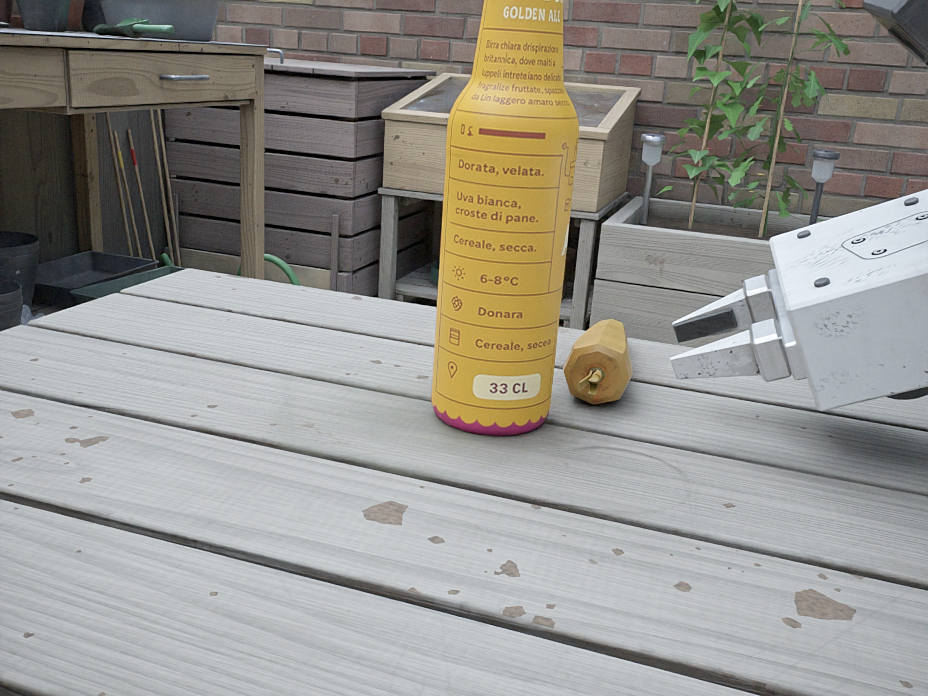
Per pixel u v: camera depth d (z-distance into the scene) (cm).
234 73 211.4
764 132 284.7
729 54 281.7
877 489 37.4
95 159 245.4
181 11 199.7
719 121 267.3
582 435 40.7
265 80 262.8
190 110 273.2
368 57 319.4
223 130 271.5
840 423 44.2
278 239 275.4
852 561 31.8
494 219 36.8
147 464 35.2
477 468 36.8
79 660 24.2
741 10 277.5
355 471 35.8
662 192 299.2
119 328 50.6
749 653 26.4
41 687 23.2
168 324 51.9
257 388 43.4
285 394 42.9
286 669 24.4
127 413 40.1
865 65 271.3
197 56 197.4
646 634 26.9
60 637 25.0
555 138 36.2
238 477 34.6
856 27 269.0
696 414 44.1
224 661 24.5
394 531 31.6
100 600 26.7
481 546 31.0
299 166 266.7
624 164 288.4
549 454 38.5
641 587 29.3
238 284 61.1
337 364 47.4
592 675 25.0
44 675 23.6
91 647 24.7
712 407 45.1
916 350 35.5
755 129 256.1
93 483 33.4
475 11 303.0
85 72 167.0
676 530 33.3
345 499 33.5
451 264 38.5
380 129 275.0
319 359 47.9
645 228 243.1
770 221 284.7
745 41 279.4
